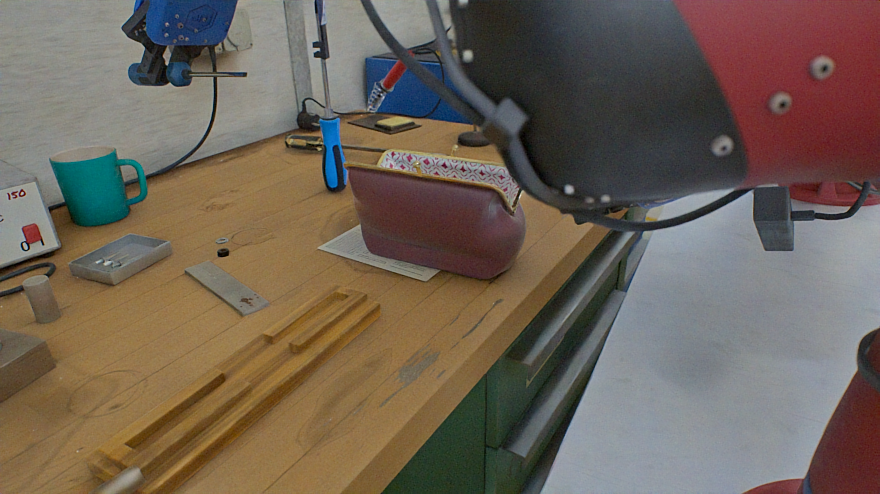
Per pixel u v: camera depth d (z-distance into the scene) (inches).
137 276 26.73
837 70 7.32
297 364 19.67
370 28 56.15
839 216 19.32
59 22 33.46
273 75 47.46
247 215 32.99
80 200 30.99
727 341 22.55
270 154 43.46
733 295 25.59
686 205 34.90
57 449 17.23
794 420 18.67
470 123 52.14
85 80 35.36
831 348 22.04
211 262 27.43
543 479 36.20
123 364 20.84
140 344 21.92
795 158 8.36
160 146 40.49
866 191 19.35
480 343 21.66
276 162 41.68
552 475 16.84
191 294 25.19
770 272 27.39
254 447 17.17
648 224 12.61
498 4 7.87
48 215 27.83
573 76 7.51
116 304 24.55
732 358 21.59
